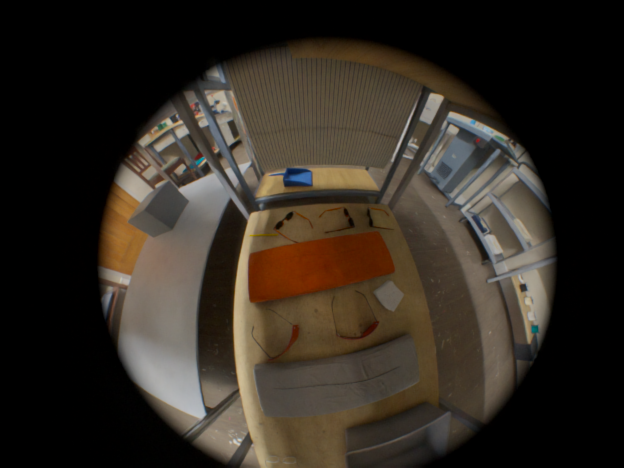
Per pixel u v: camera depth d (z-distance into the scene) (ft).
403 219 2.824
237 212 2.710
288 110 0.928
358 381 0.860
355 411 0.816
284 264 1.304
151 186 1.820
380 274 1.356
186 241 1.471
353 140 1.459
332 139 1.436
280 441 0.581
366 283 1.440
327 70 0.505
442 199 3.616
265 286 1.209
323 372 0.904
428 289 2.089
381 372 0.893
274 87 0.614
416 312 1.301
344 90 0.737
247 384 0.878
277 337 1.148
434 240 2.630
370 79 0.580
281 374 0.869
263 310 1.255
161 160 1.945
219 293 1.875
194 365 0.784
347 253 1.384
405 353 0.973
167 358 0.714
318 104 0.903
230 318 1.720
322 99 0.843
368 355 0.990
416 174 4.277
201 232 1.551
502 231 2.032
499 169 1.419
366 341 1.170
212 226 1.603
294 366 0.935
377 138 1.397
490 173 1.874
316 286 1.253
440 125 0.627
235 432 0.795
